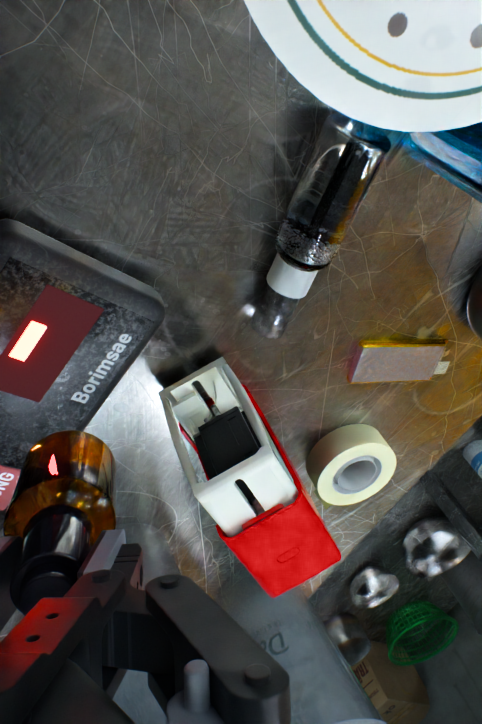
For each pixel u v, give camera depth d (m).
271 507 0.308
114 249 0.301
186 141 0.282
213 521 0.438
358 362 0.385
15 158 0.266
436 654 2.244
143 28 0.254
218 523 0.304
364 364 0.387
